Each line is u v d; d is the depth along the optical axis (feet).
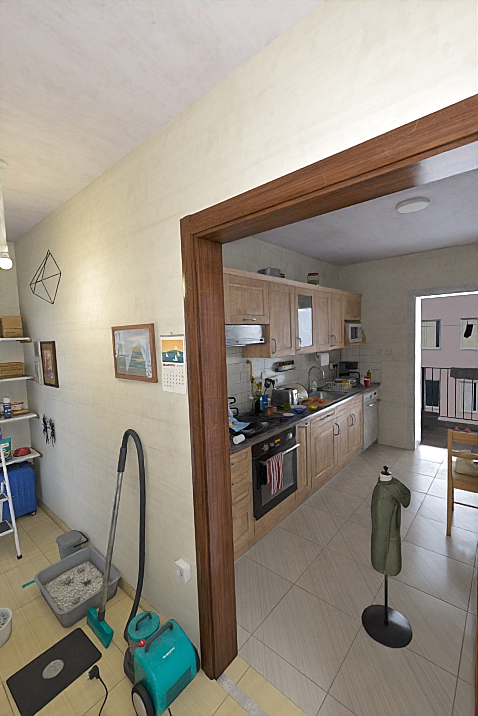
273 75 3.468
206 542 4.832
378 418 15.016
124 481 6.458
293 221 3.971
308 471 9.807
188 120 4.398
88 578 7.015
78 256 7.037
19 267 9.862
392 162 2.745
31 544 8.509
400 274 13.902
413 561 7.395
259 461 7.716
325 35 3.061
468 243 12.161
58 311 8.056
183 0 2.993
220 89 3.977
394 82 2.707
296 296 10.502
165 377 5.189
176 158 4.626
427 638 5.552
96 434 7.155
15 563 7.800
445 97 2.484
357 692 4.764
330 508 9.726
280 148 3.482
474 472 8.293
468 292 12.479
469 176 6.717
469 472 8.362
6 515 9.271
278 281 9.643
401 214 8.814
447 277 12.778
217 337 4.844
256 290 8.880
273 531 8.698
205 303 4.639
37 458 10.203
